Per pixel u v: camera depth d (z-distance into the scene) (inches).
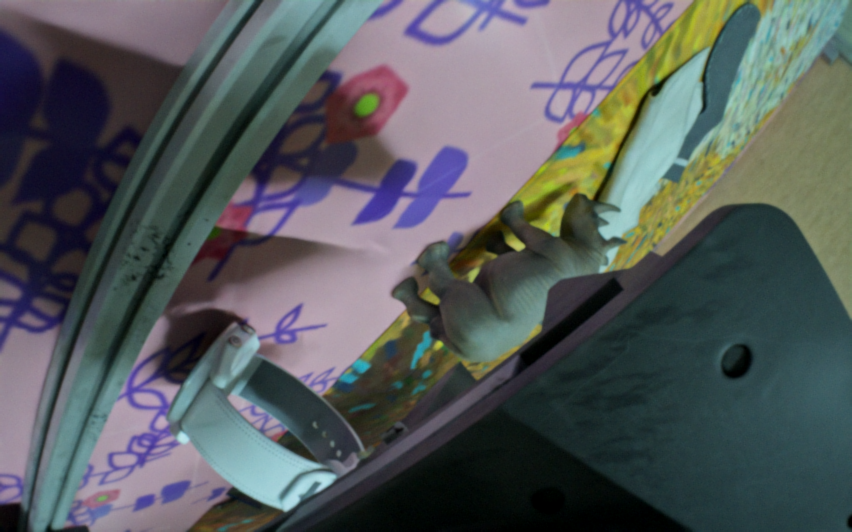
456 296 9.07
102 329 4.34
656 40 8.89
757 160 28.01
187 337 6.85
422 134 6.84
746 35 11.53
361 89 5.49
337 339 10.24
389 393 15.83
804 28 16.56
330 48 3.78
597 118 9.88
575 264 9.70
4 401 4.87
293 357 9.60
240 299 7.05
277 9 3.23
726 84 13.55
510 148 8.67
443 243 9.64
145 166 3.98
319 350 10.10
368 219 7.63
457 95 6.64
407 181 7.50
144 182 4.08
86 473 7.66
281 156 5.50
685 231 30.33
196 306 6.48
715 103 14.30
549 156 9.91
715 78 12.22
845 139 24.57
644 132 11.02
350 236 7.67
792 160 26.70
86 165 3.82
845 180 24.58
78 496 8.10
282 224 6.42
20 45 2.57
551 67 7.47
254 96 3.84
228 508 14.64
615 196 12.93
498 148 8.42
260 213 5.99
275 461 5.61
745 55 13.38
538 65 7.22
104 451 7.55
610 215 13.59
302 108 5.16
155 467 9.43
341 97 5.39
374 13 4.73
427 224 8.91
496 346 8.99
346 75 5.18
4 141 2.99
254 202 5.77
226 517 16.44
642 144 11.47
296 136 5.42
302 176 5.98
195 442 5.67
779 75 19.40
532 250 9.81
